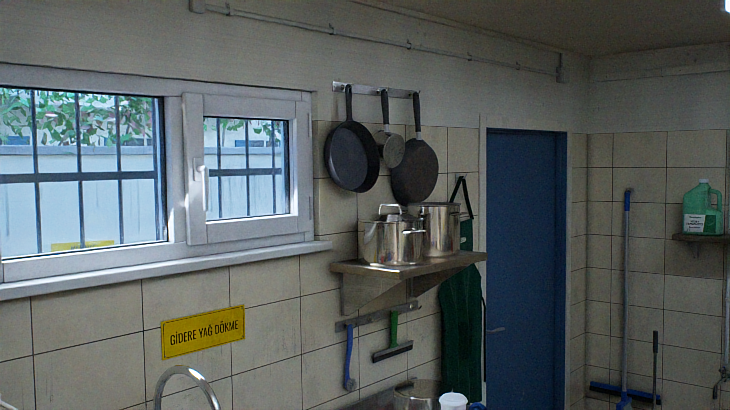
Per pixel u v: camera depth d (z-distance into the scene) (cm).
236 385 215.9
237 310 214.7
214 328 208.3
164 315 195.2
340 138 245.8
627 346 404.7
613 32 328.5
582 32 327.5
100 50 177.8
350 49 250.0
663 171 385.4
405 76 275.2
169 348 196.5
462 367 310.3
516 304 364.8
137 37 185.6
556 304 398.7
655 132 386.9
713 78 365.9
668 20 301.1
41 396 169.6
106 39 178.9
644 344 398.2
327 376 247.4
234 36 210.1
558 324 398.7
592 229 414.1
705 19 299.9
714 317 372.9
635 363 402.3
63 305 172.9
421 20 281.9
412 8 270.8
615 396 411.3
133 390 188.7
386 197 269.0
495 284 347.2
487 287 341.4
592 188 412.5
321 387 245.3
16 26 161.8
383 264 234.9
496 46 327.8
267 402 226.1
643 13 285.7
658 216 388.7
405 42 274.4
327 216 244.2
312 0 234.6
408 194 270.3
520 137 361.1
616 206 403.8
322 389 245.7
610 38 345.1
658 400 390.5
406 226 234.8
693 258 378.0
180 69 196.1
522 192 365.1
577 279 408.6
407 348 279.9
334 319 249.1
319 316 243.1
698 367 379.9
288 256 230.7
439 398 244.1
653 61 385.2
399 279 225.0
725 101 362.8
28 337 166.7
